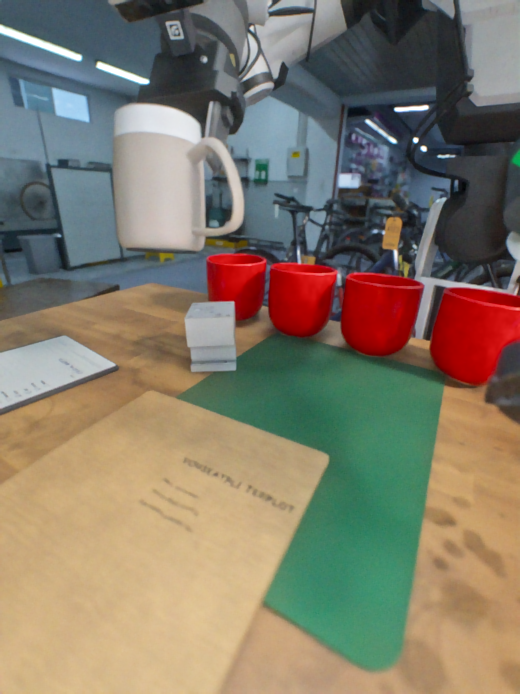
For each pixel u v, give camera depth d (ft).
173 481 0.872
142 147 0.914
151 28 8.889
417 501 0.858
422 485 0.907
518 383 0.535
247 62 1.897
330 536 0.762
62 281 7.285
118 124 0.935
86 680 0.522
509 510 0.856
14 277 13.208
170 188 0.948
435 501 0.874
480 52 1.474
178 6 0.981
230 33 1.133
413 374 1.482
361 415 1.189
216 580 0.654
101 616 0.599
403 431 1.116
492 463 1.008
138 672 0.532
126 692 0.511
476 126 1.637
